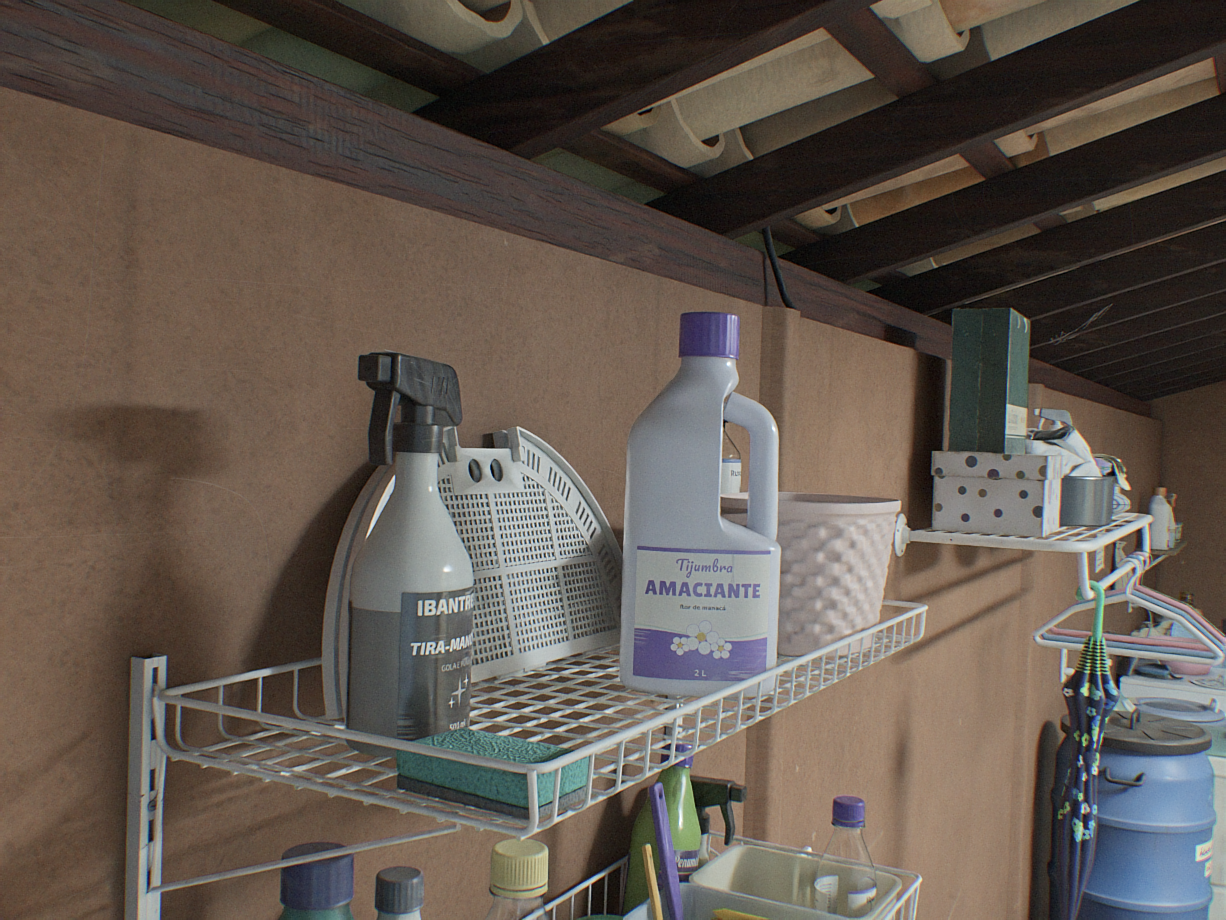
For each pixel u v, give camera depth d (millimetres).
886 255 2087
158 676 761
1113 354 4364
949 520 2286
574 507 1156
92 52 787
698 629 958
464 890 1084
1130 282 2877
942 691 2627
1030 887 3732
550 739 1204
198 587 803
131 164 743
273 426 857
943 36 1419
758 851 1360
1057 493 2412
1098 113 1972
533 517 1160
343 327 916
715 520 957
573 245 1324
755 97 1532
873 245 2098
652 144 1587
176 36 845
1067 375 4352
